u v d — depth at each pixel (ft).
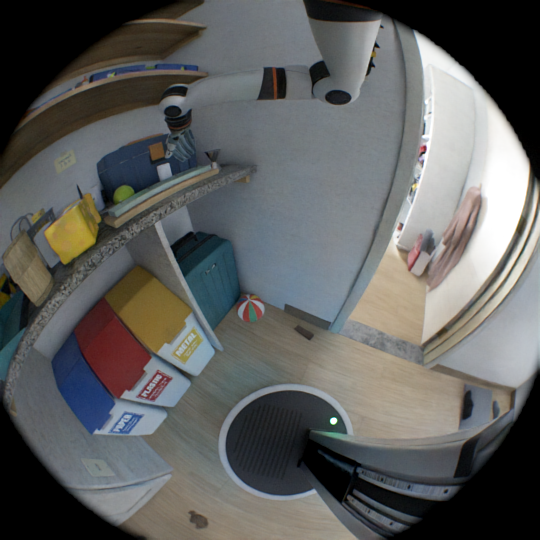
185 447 1.882
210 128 1.828
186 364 2.394
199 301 2.725
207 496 1.201
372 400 2.340
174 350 2.035
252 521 0.824
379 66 0.496
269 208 2.347
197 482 1.401
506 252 0.765
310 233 2.281
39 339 1.023
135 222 1.008
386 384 2.494
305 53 0.697
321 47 0.261
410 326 3.277
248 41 0.686
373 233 1.791
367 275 2.154
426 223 4.070
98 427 0.906
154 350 1.726
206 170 1.622
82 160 1.130
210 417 2.337
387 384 2.489
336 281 2.574
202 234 2.981
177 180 1.369
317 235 2.243
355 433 1.971
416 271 4.375
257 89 0.625
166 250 1.449
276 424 1.684
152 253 1.704
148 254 1.817
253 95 0.674
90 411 0.974
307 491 0.966
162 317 1.967
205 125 1.816
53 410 0.543
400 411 2.036
